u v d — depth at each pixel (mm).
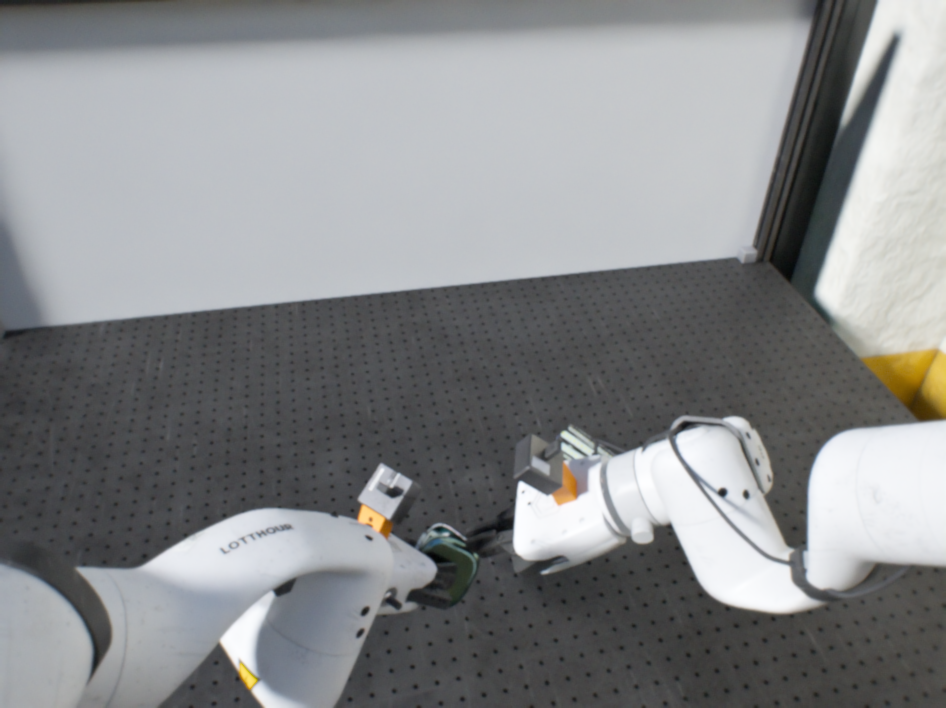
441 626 965
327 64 1252
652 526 715
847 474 479
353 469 1167
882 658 942
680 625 972
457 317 1476
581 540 730
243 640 562
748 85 1428
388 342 1411
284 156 1329
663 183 1518
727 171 1532
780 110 1473
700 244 1627
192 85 1229
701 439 616
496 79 1324
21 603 325
